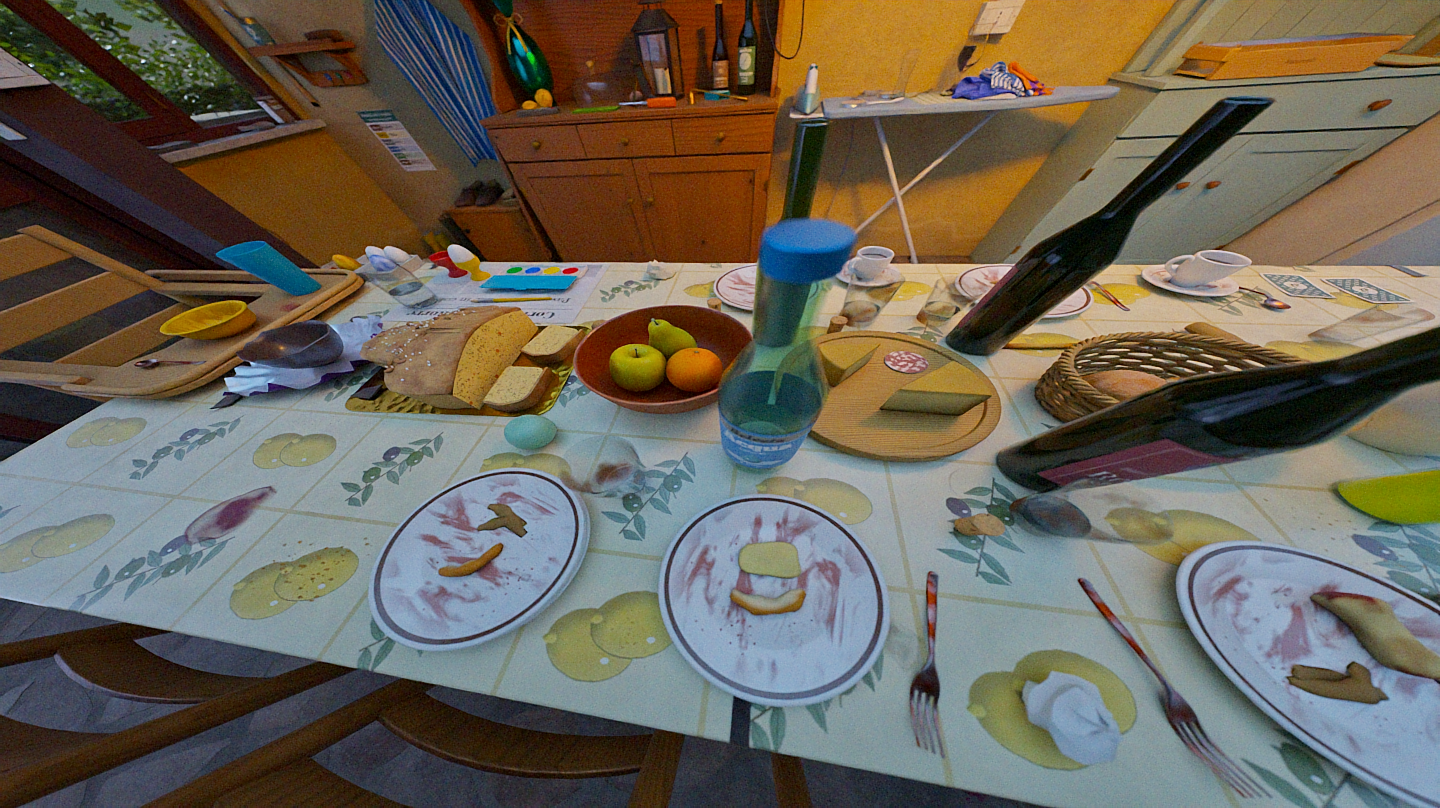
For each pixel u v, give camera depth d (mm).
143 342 732
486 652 271
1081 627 257
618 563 309
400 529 315
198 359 523
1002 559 292
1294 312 475
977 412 374
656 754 302
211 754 747
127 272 702
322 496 376
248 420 464
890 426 369
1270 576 265
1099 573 280
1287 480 321
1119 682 236
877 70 1285
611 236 1730
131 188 995
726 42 1253
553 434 389
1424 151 1083
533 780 690
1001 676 242
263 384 505
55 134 882
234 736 766
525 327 524
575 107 1355
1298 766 206
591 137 1305
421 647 252
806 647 254
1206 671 237
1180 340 372
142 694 357
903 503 330
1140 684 234
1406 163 1112
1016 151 1473
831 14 1167
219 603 308
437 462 397
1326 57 952
